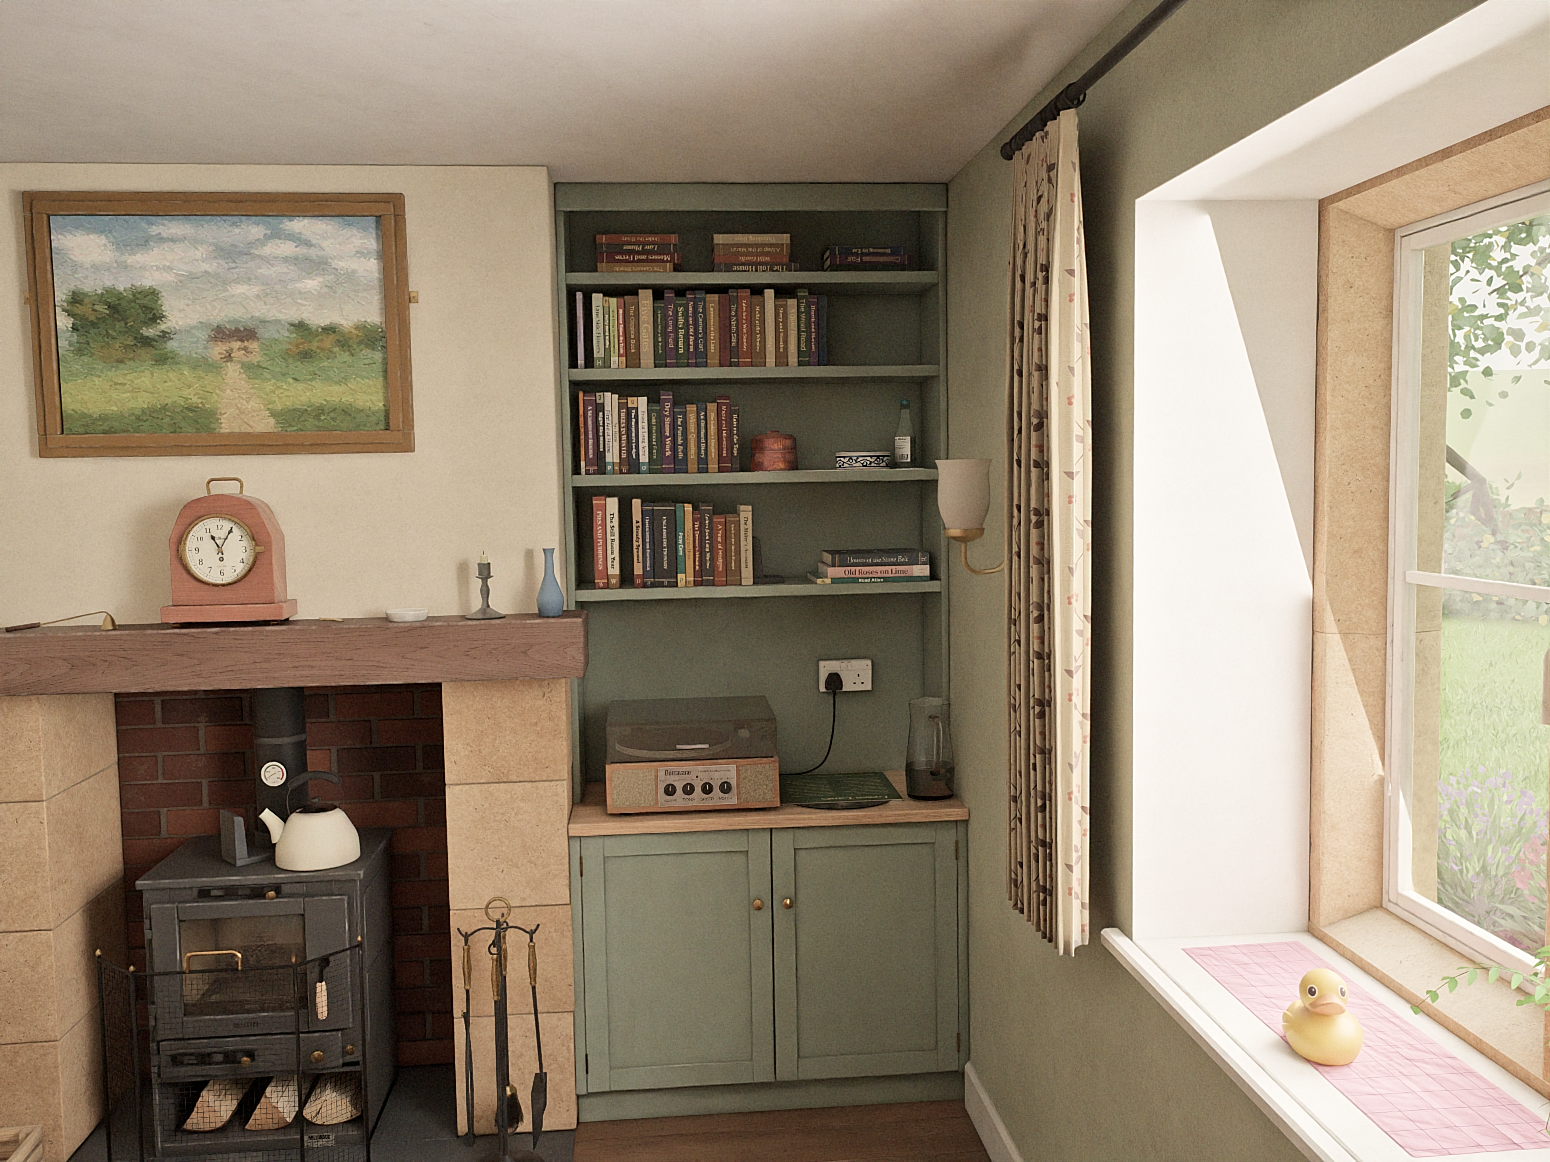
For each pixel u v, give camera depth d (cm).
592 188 332.4
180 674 300.7
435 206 312.4
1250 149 178.2
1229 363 214.3
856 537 371.5
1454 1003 185.6
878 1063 338.7
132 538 312.0
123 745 355.7
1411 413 206.4
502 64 237.1
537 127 280.2
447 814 323.0
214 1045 319.2
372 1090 331.3
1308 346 215.3
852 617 373.1
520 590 321.0
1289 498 216.9
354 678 304.2
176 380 308.9
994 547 303.2
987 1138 318.2
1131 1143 223.7
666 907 331.5
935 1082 344.6
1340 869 217.2
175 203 303.9
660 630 368.5
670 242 341.0
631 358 341.3
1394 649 211.0
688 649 369.6
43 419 305.6
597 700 368.4
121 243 305.5
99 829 344.0
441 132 283.1
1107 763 230.4
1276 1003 193.2
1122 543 220.3
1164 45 197.9
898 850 335.7
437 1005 368.4
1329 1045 171.7
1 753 312.5
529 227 314.7
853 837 333.6
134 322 307.1
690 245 361.3
